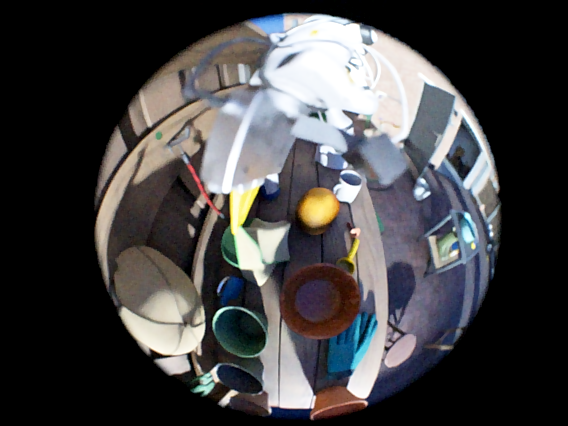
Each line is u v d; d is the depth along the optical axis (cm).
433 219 135.5
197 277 24.7
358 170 12.9
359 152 7.8
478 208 156.7
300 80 6.3
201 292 24.9
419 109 106.1
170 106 11.4
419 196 144.8
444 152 156.2
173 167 16.9
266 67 5.8
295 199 50.0
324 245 41.0
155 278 7.9
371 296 31.8
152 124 9.2
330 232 43.2
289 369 20.1
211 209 33.7
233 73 26.9
